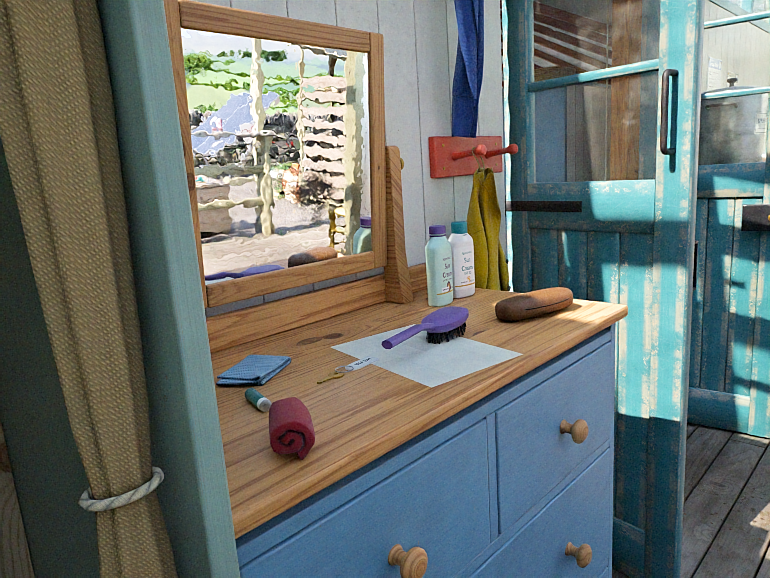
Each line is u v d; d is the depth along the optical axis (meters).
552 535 0.916
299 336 0.952
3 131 0.275
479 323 0.960
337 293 1.064
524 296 0.958
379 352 0.841
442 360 0.789
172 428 0.348
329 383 0.732
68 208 0.291
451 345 0.852
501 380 0.730
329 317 1.056
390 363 0.791
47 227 0.291
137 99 0.298
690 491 1.900
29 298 0.513
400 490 0.629
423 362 0.786
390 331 0.946
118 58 0.304
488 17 1.380
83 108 0.290
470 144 1.345
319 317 1.038
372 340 0.903
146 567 0.341
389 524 0.621
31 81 0.273
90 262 0.302
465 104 1.249
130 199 0.327
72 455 0.514
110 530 0.329
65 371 0.304
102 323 0.310
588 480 1.000
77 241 0.297
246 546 0.489
